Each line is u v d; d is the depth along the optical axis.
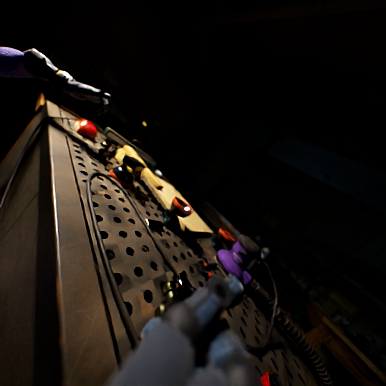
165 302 0.190
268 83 2.284
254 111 2.937
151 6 1.899
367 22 1.181
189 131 8.382
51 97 0.939
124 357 0.129
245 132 2.290
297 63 1.775
